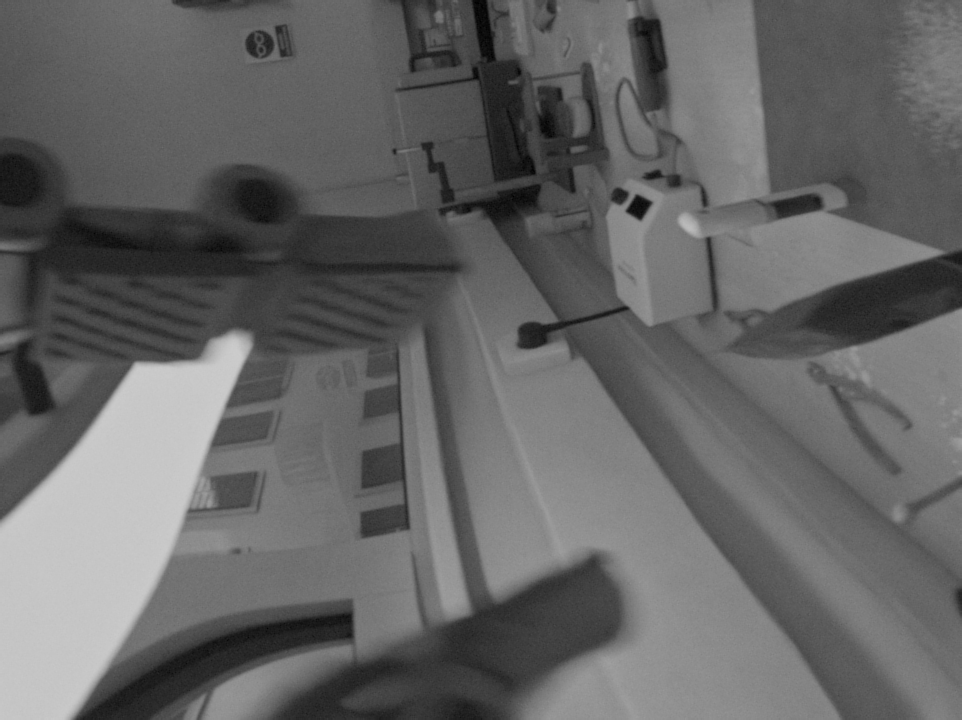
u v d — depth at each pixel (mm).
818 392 573
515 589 75
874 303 248
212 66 2374
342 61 2479
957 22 360
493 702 58
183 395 351
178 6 2321
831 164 503
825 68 490
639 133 898
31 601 193
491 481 663
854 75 460
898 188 435
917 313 252
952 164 384
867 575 429
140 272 71
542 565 534
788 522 535
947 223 394
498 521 600
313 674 56
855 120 467
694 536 481
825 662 381
